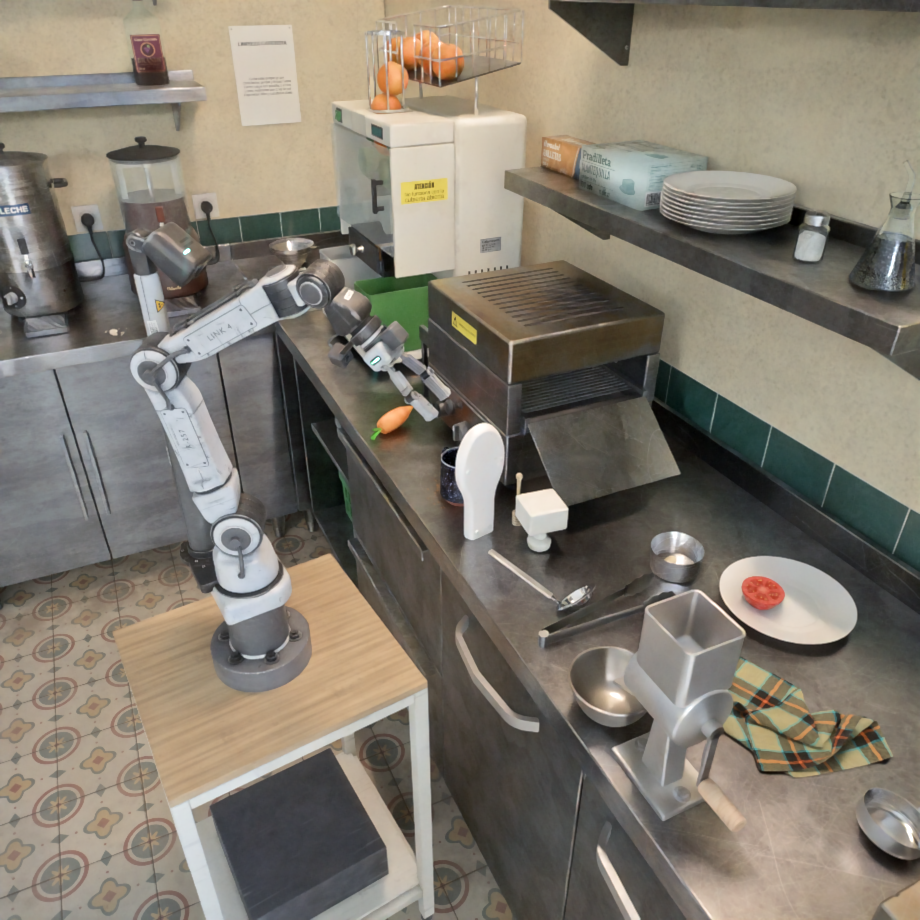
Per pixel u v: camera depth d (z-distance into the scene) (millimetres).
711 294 1539
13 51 2302
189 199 2703
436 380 1013
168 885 1782
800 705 1071
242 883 1532
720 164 1441
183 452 1112
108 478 2408
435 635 1624
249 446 2563
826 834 925
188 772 1166
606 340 1436
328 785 1717
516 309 1481
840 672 1141
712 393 1598
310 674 1329
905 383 1198
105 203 2599
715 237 1237
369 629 1421
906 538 1256
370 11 2658
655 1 1160
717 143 1436
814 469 1397
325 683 1312
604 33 1546
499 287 1588
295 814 1658
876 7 857
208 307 1009
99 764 2058
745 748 1029
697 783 908
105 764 2058
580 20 1512
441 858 1833
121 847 1860
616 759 1011
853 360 1274
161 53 2333
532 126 1994
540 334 1376
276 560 1264
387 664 1348
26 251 2175
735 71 1360
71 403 2249
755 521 1460
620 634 1209
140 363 1017
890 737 1043
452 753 1712
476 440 1303
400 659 1358
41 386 2191
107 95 2264
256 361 2429
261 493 2671
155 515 2538
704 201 1199
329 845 1598
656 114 1566
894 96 1111
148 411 2358
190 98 2357
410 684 1309
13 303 2283
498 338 1383
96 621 2519
